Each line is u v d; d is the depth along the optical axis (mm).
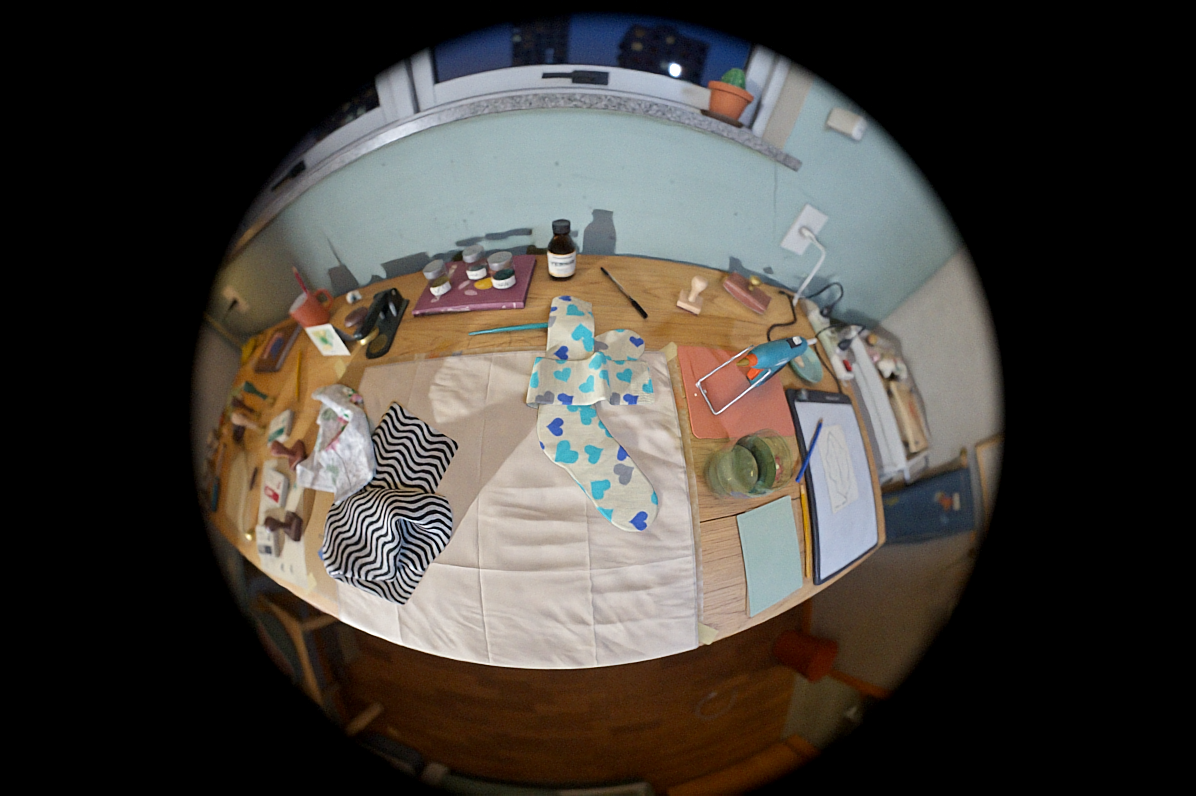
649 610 217
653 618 213
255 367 247
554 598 216
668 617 214
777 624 766
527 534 240
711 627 210
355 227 245
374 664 502
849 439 316
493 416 285
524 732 494
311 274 278
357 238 268
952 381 245
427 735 363
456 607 197
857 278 386
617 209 344
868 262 325
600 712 585
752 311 413
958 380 220
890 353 381
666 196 315
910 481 268
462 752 354
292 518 173
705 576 235
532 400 284
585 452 276
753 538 252
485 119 162
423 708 455
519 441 277
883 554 458
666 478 276
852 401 365
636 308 366
